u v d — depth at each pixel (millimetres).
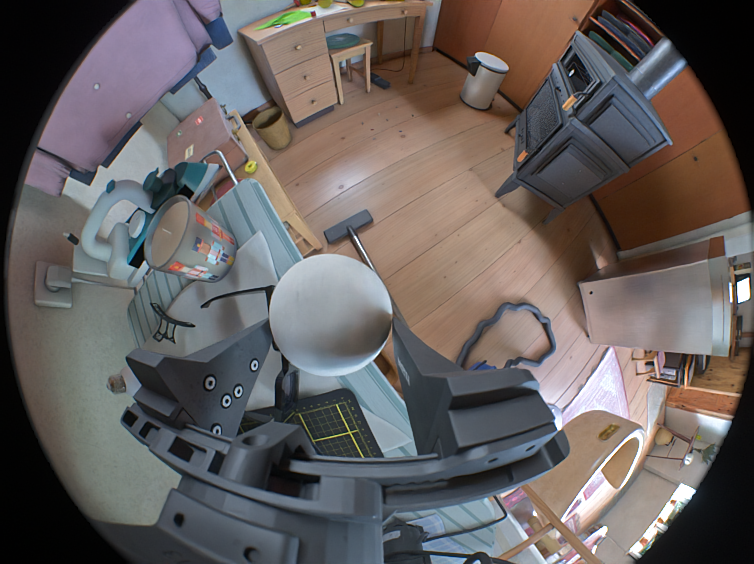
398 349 103
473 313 1093
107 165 170
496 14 629
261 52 586
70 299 106
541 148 732
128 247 207
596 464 375
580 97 392
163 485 121
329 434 214
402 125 1230
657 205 611
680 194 391
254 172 674
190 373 58
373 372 229
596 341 947
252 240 242
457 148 1214
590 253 1153
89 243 127
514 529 335
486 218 1157
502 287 1111
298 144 1204
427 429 64
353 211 1148
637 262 716
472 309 1095
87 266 131
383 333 110
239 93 968
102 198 118
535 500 365
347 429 215
